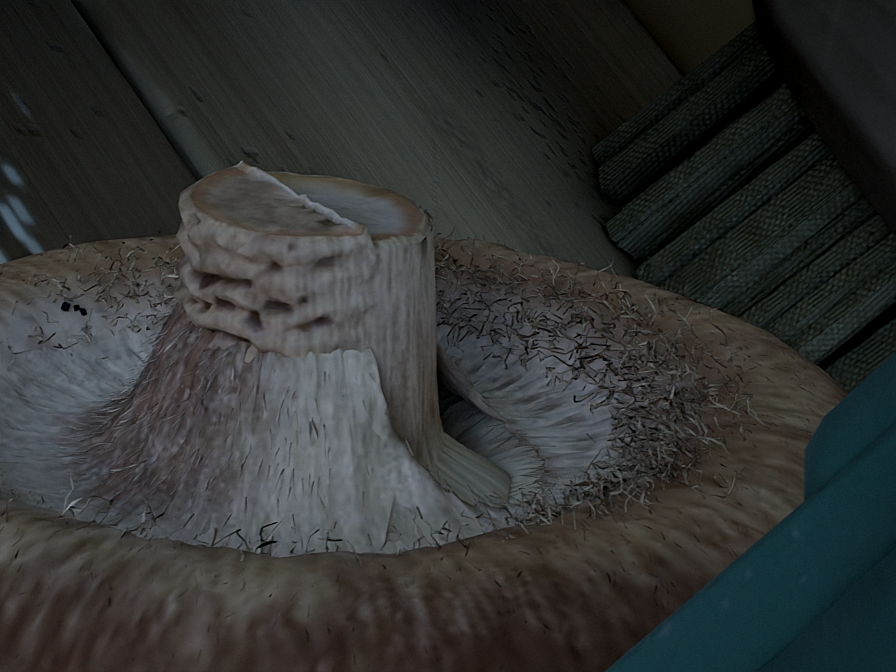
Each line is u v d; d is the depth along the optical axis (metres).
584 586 0.085
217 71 0.207
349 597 0.084
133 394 0.105
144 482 0.099
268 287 0.095
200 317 0.098
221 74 0.207
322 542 0.095
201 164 0.193
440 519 0.097
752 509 0.091
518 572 0.086
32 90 0.179
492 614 0.083
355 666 0.082
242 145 0.200
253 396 0.097
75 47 0.190
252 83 0.211
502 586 0.085
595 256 0.242
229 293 0.096
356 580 0.085
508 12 0.283
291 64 0.221
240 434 0.097
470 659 0.082
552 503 0.099
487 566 0.086
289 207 0.098
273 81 0.215
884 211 0.222
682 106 0.254
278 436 0.096
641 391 0.105
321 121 0.216
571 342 0.112
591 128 0.273
